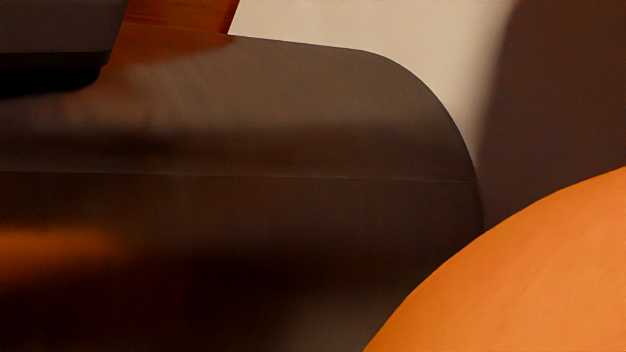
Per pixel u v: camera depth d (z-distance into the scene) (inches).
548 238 3.10
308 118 5.55
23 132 4.53
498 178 6.06
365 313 5.60
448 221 5.92
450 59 6.27
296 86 5.66
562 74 5.82
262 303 5.18
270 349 5.29
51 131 4.62
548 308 2.90
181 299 4.90
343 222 5.47
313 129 5.53
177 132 5.01
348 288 5.49
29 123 4.57
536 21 5.92
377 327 5.68
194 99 5.18
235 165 5.14
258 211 5.16
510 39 6.03
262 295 5.17
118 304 4.71
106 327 4.69
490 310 3.03
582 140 5.75
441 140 6.07
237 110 5.30
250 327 5.17
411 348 3.18
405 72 6.36
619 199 3.10
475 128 6.16
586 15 5.74
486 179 6.11
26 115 4.58
